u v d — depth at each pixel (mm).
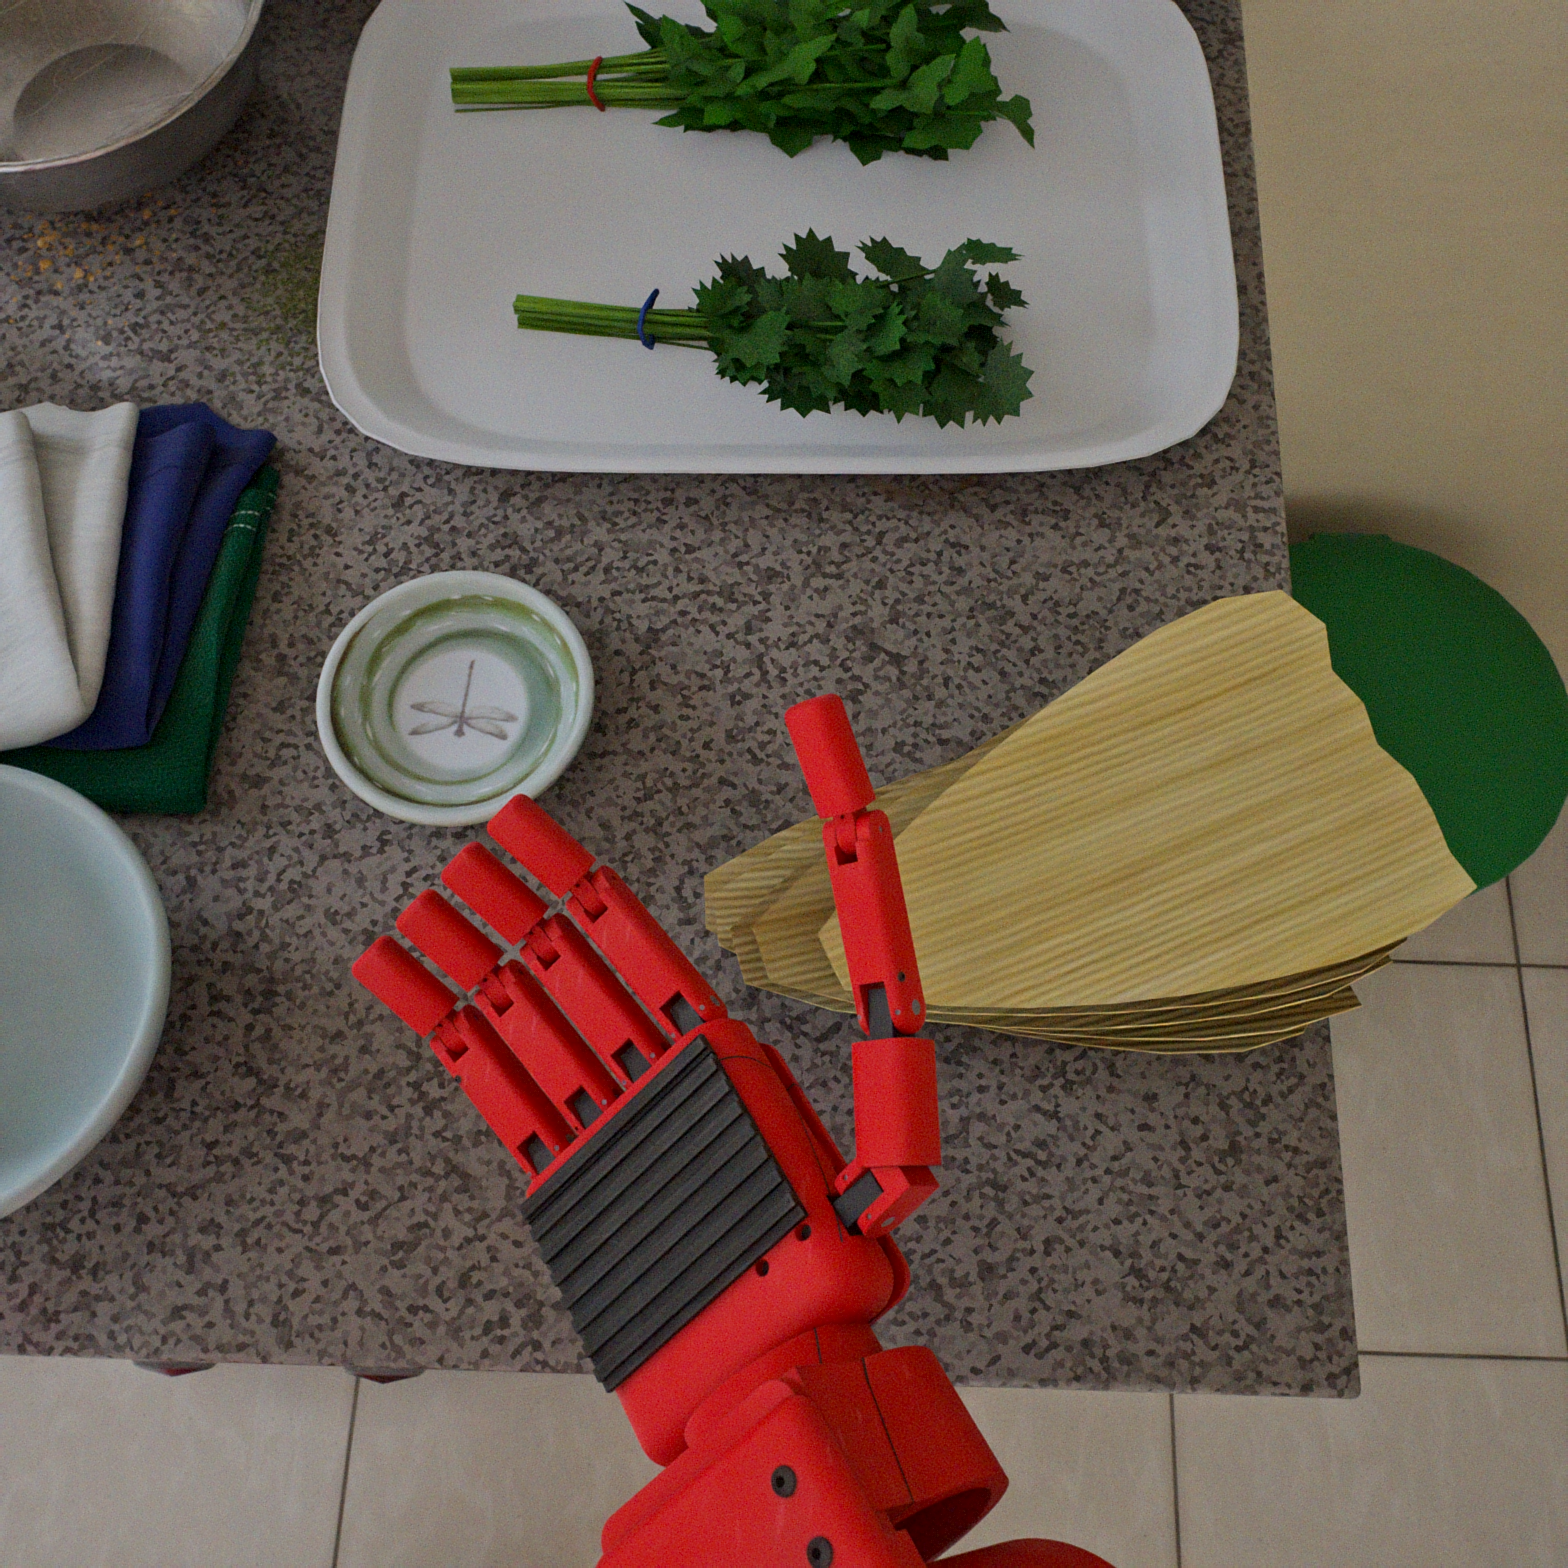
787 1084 417
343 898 535
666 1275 386
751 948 483
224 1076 513
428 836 543
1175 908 480
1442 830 1041
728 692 564
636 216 634
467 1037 439
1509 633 1097
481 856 430
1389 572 1111
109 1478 1295
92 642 538
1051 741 494
